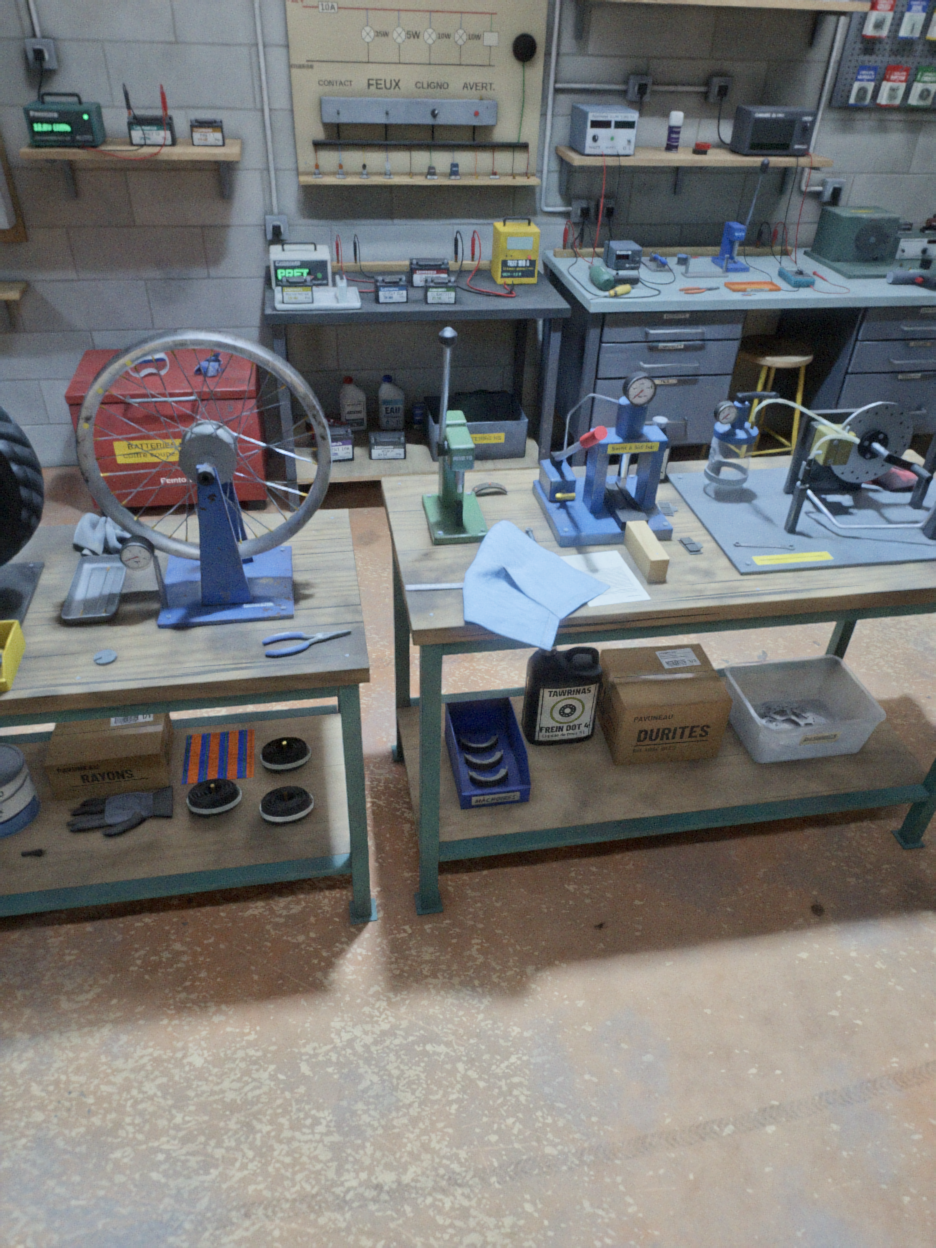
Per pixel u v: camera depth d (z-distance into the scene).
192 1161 1.677
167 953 2.024
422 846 1.996
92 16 2.998
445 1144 1.717
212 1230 1.587
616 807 2.166
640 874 2.250
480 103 3.302
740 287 3.356
